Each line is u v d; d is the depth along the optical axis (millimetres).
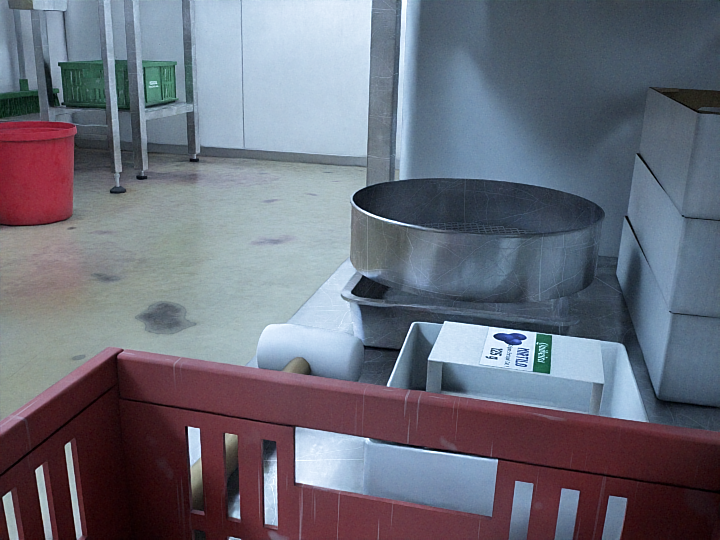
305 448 585
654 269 744
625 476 301
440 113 1191
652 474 298
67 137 2057
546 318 711
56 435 310
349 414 326
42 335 1322
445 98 1182
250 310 1473
